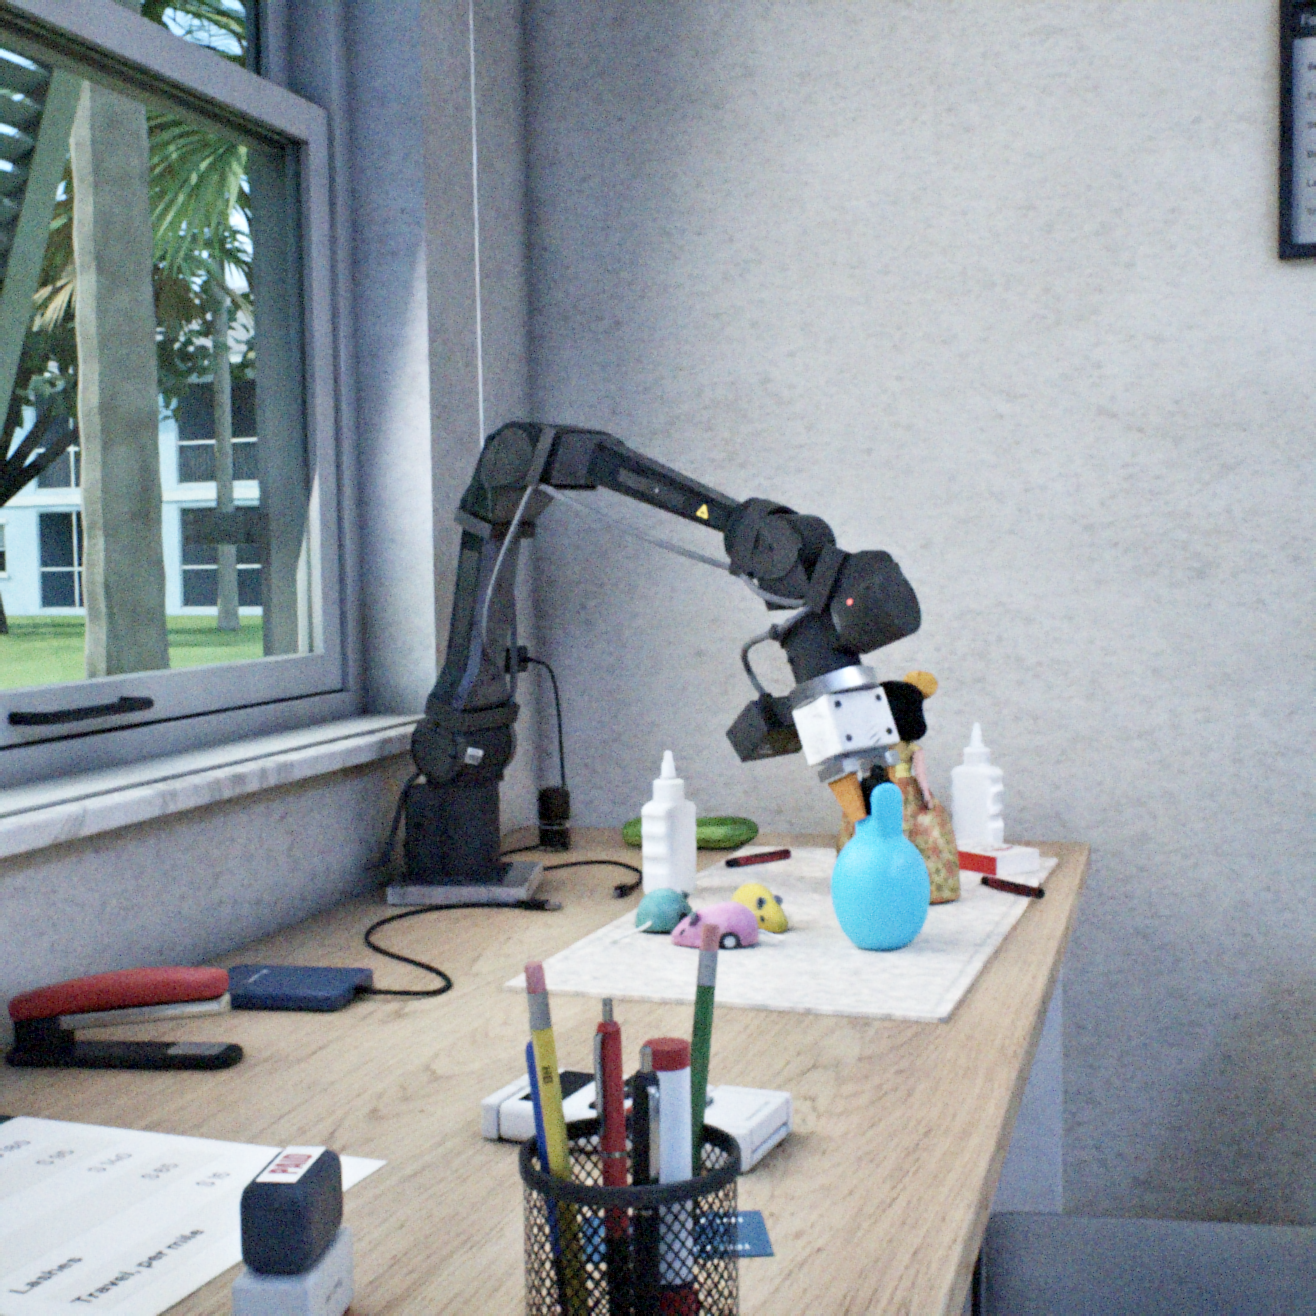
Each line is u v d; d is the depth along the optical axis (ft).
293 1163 2.322
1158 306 6.161
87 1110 3.322
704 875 5.572
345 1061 3.619
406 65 5.869
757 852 5.985
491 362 6.449
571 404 6.808
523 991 4.171
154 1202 2.831
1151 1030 6.315
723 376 6.627
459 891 5.223
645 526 6.751
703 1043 2.177
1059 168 6.230
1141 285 6.174
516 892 5.213
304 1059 3.638
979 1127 3.141
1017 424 6.325
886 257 6.425
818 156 6.475
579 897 5.317
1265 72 6.016
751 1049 3.658
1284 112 5.943
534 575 6.878
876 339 6.453
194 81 5.045
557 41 6.738
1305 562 6.072
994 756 6.419
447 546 6.065
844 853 4.496
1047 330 6.275
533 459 4.983
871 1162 2.970
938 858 5.034
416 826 5.347
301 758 4.865
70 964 4.013
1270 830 6.157
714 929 2.183
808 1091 3.367
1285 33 5.927
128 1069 3.587
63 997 3.600
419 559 5.962
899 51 6.367
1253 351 6.080
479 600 5.238
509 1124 3.088
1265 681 6.133
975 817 6.025
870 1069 3.504
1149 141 6.138
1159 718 6.243
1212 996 6.247
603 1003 2.216
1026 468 6.325
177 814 4.439
